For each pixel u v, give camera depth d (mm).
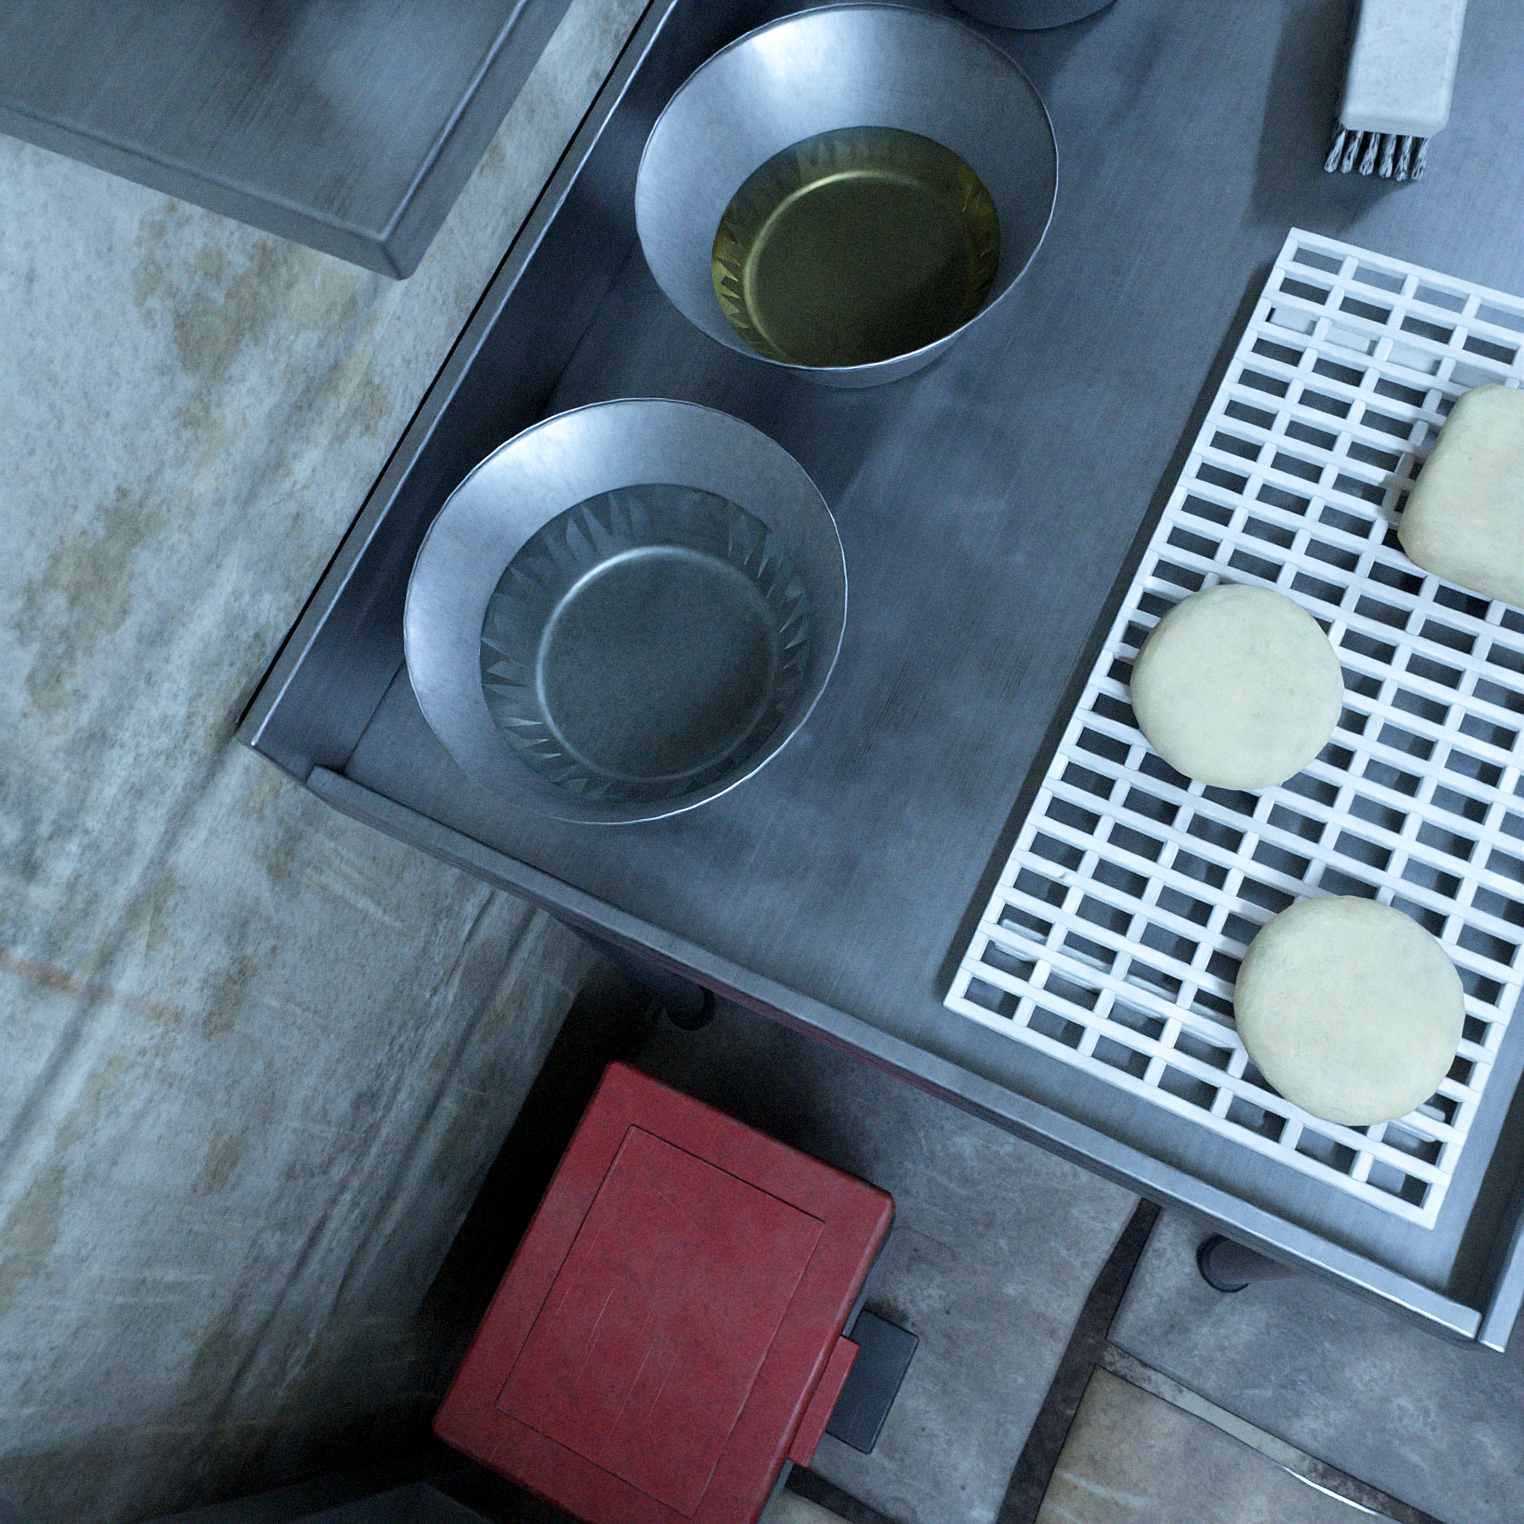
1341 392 942
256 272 786
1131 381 988
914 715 944
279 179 484
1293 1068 804
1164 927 869
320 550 923
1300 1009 810
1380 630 896
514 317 967
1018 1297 1681
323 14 501
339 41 496
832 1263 1309
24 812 782
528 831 957
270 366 822
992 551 968
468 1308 1685
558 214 968
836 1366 1295
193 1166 1056
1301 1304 1640
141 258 714
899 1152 1741
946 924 905
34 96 508
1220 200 1016
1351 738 881
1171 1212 1684
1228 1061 862
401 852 1152
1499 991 839
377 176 479
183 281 744
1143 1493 1610
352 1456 1536
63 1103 901
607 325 1054
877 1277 1707
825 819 933
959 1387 1663
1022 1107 836
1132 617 920
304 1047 1134
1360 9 980
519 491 935
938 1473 1642
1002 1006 887
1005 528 971
